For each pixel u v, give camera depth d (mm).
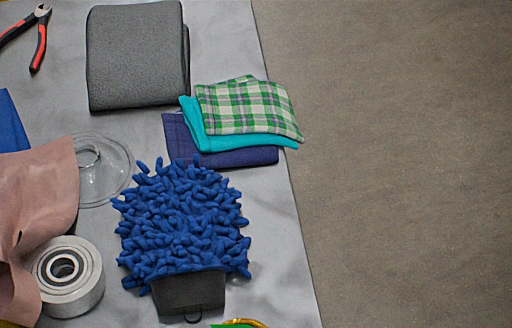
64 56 1732
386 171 2687
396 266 2513
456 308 2441
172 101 1647
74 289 1403
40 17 1769
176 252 1433
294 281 1460
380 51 2946
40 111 1660
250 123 1593
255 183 1566
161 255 1428
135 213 1492
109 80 1643
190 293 1415
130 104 1643
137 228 1461
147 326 1422
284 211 1533
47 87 1691
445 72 2893
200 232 1463
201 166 1567
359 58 2931
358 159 2713
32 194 1511
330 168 2697
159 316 1431
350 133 2766
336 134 2765
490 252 2533
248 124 1592
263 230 1514
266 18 3034
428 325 2415
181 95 1646
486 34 2978
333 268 2512
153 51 1674
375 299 2459
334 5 3062
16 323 1381
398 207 2618
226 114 1611
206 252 1444
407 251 2538
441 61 2918
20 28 1758
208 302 1409
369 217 2601
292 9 3055
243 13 1787
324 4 3065
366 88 2862
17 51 1740
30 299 1378
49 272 1420
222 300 1417
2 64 1723
